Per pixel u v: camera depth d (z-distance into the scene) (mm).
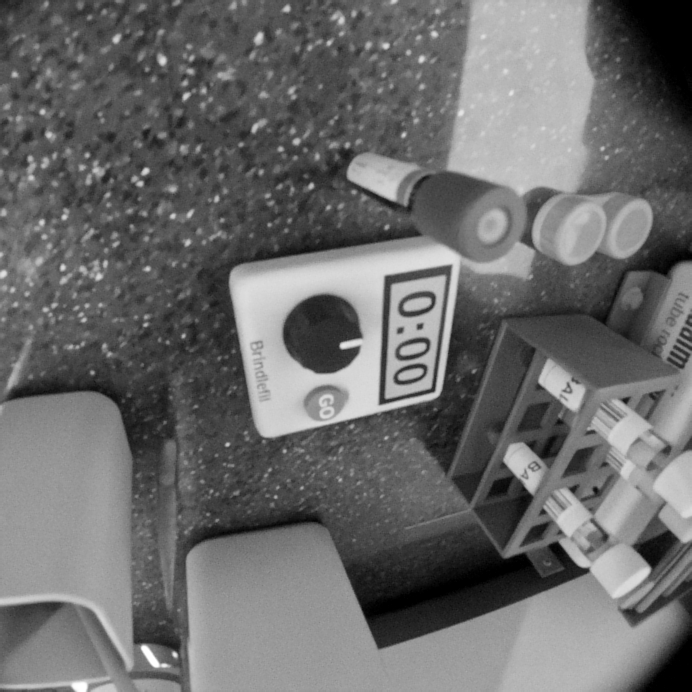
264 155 138
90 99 116
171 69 118
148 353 165
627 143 171
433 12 126
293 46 123
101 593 100
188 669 321
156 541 224
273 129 134
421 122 145
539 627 306
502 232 85
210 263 152
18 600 87
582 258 178
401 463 244
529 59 142
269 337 150
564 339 190
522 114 152
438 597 336
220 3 111
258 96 128
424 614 320
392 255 148
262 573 212
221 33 116
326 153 143
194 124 127
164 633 280
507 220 84
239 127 131
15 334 146
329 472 231
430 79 138
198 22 113
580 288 209
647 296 219
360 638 187
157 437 187
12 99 109
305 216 153
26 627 126
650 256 212
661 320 215
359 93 135
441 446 246
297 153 140
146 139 126
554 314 214
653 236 205
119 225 137
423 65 135
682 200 198
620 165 176
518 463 212
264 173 141
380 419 220
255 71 124
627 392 162
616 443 156
